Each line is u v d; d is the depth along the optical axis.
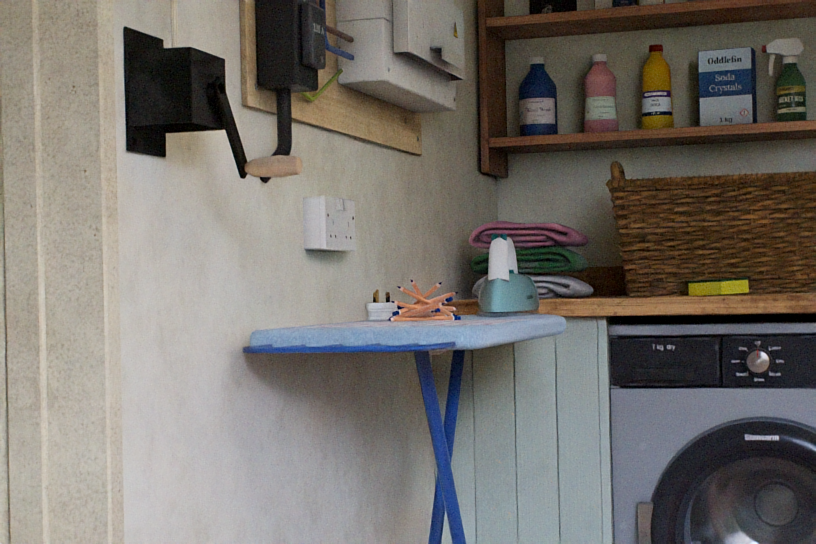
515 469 2.936
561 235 3.042
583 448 2.895
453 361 2.529
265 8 2.105
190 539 1.892
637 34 3.486
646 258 2.964
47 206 1.709
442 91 2.761
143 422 1.775
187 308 1.900
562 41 3.539
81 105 1.697
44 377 1.702
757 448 2.767
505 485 2.941
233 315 2.040
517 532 2.935
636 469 2.875
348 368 2.498
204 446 1.939
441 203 3.094
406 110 2.825
